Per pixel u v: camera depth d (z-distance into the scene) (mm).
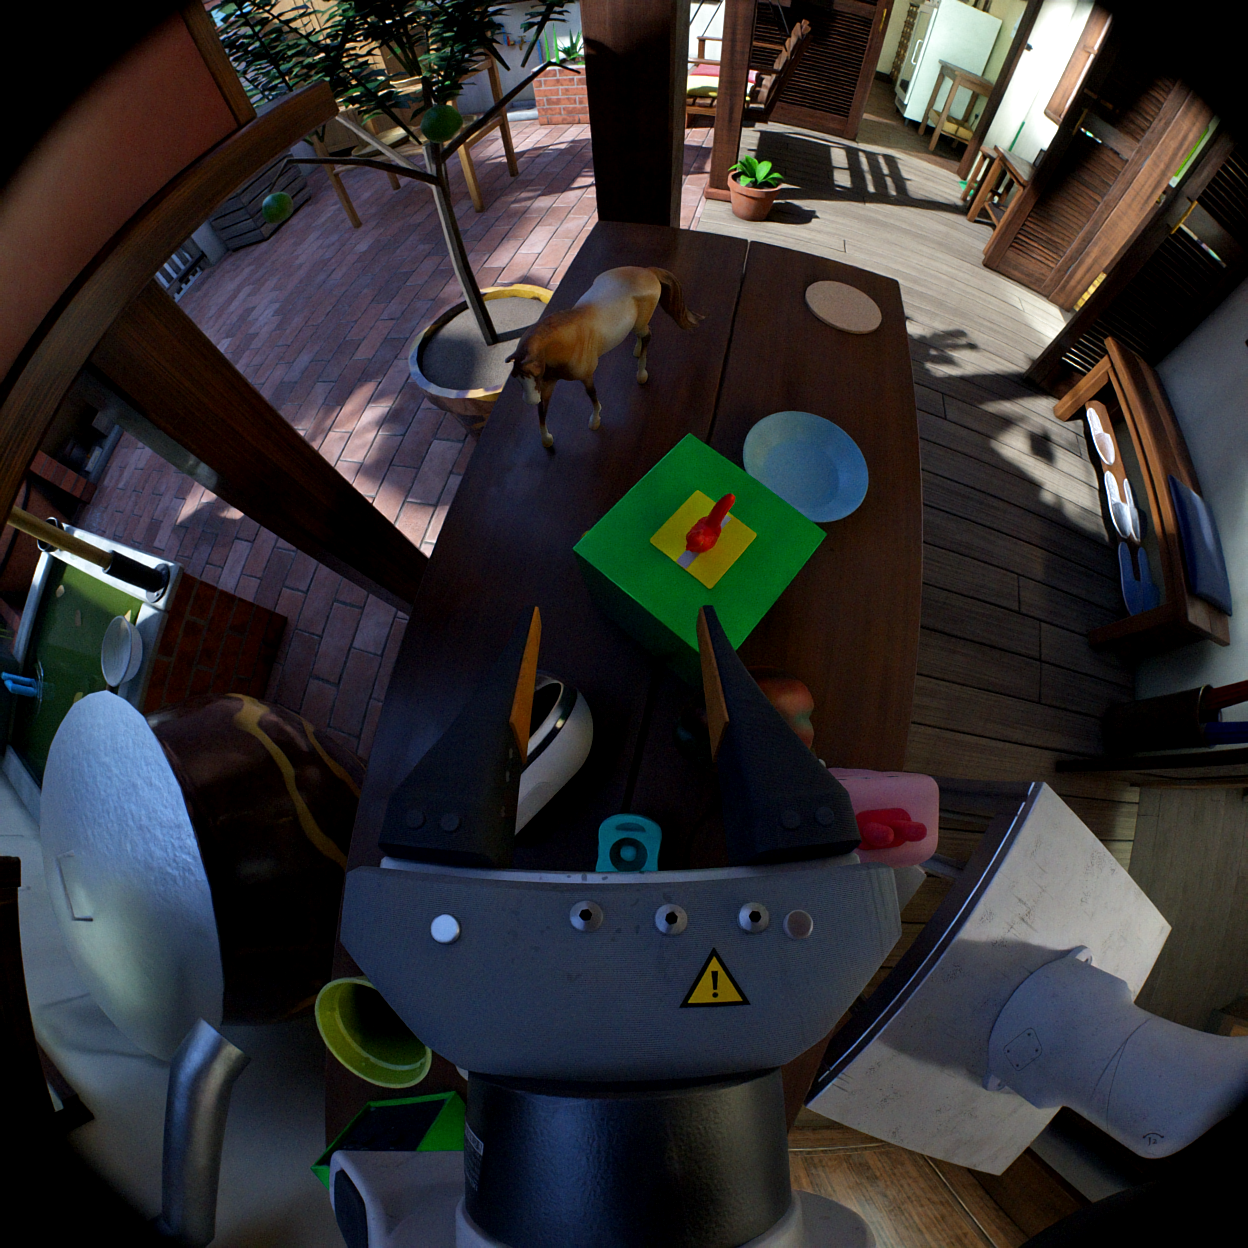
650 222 581
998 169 1383
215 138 127
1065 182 981
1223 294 528
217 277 1845
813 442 407
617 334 328
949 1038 283
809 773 100
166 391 254
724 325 454
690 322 405
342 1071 269
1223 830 922
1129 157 646
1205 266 514
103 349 177
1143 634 932
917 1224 378
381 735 352
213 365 294
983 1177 451
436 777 97
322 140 375
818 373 436
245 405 351
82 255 93
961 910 334
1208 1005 681
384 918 70
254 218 1692
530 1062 55
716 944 70
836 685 357
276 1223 181
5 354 74
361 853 328
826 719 350
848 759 342
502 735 109
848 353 445
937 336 1476
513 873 91
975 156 1771
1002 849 339
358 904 71
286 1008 477
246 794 524
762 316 458
